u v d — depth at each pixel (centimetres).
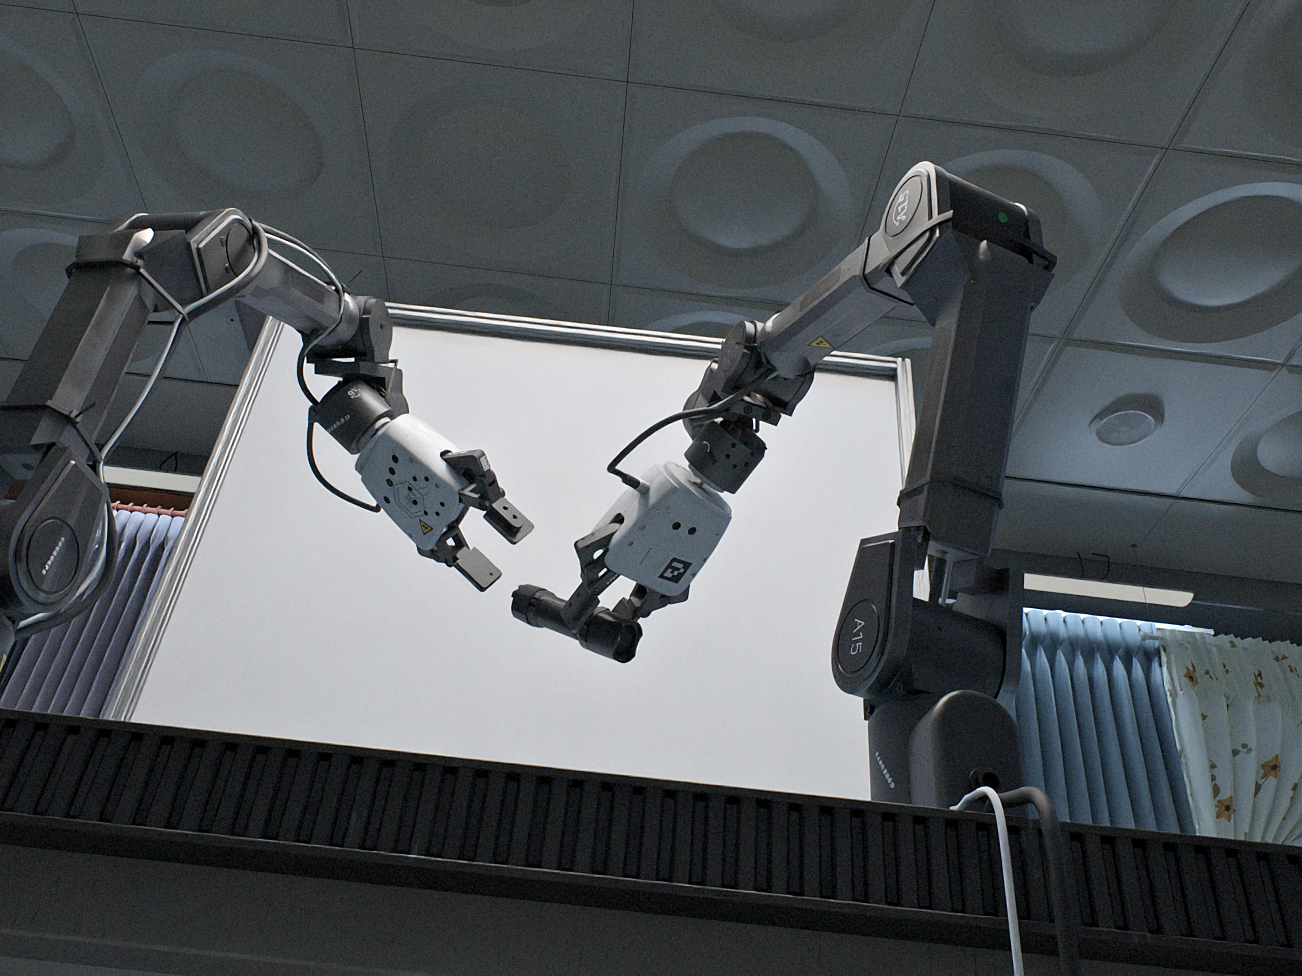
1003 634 58.9
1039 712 335.5
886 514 141.2
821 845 42.7
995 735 51.3
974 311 62.6
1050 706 333.3
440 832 42.0
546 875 40.9
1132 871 42.6
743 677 126.0
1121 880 42.4
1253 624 368.6
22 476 64.1
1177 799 322.1
